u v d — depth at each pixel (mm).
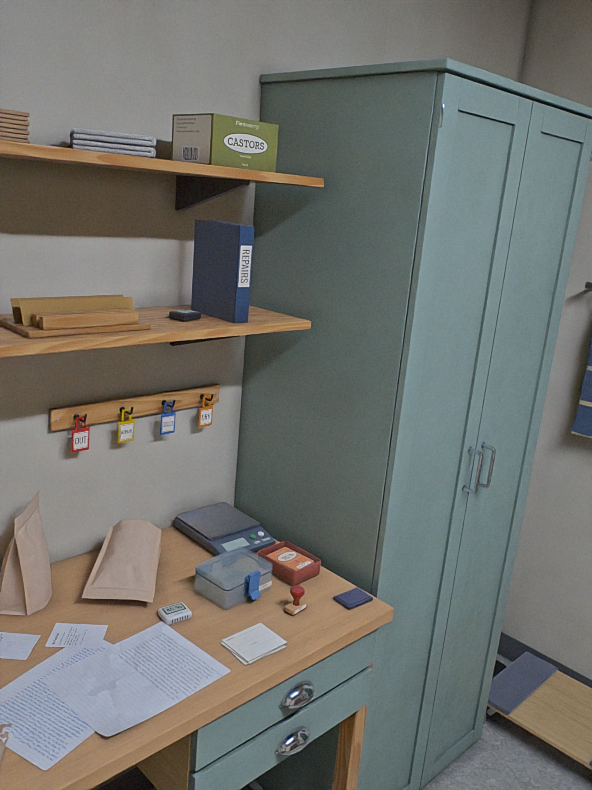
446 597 1977
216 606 1575
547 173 1783
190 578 1679
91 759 1129
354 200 1600
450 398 1735
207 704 1272
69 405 1622
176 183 1663
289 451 1873
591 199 2421
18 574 1468
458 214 1560
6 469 1554
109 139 1282
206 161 1430
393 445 1616
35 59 1378
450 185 1512
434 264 1532
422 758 2140
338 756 1758
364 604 1633
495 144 1590
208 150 1421
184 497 1939
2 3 1312
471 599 2112
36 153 1148
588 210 2433
